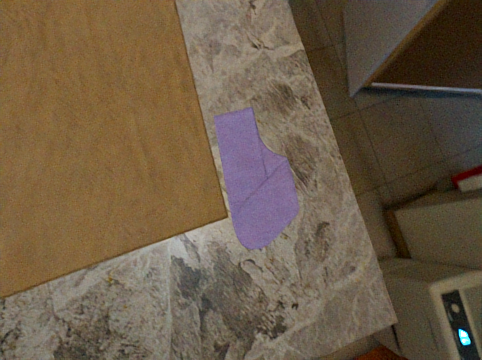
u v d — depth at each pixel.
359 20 1.371
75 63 0.476
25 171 0.434
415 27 0.985
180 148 0.460
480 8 0.920
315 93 0.500
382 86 1.367
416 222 1.151
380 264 1.211
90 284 0.409
